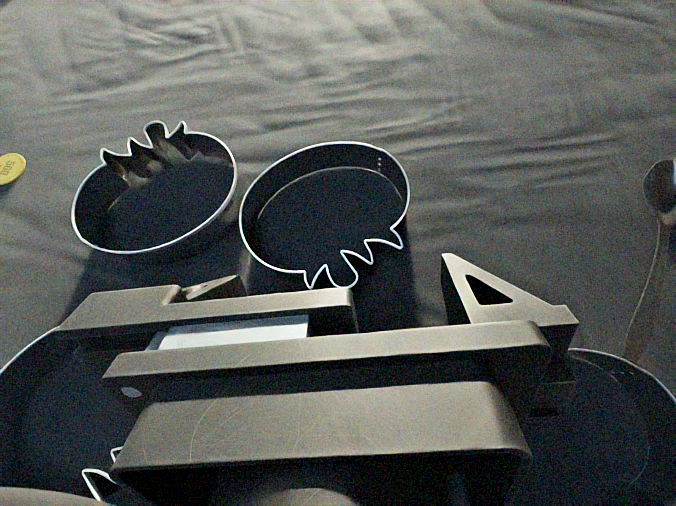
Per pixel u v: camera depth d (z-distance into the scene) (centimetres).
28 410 17.9
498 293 11.6
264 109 24.2
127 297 10.0
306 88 24.7
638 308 17.1
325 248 20.1
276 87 24.9
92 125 24.7
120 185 21.8
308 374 7.3
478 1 26.9
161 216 21.6
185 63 26.4
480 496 9.2
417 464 6.6
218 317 8.8
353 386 6.9
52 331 16.7
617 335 17.4
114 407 17.7
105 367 10.2
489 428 5.9
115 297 10.1
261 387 7.2
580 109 22.6
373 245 18.4
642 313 17.1
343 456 5.8
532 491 15.3
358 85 24.5
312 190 21.6
